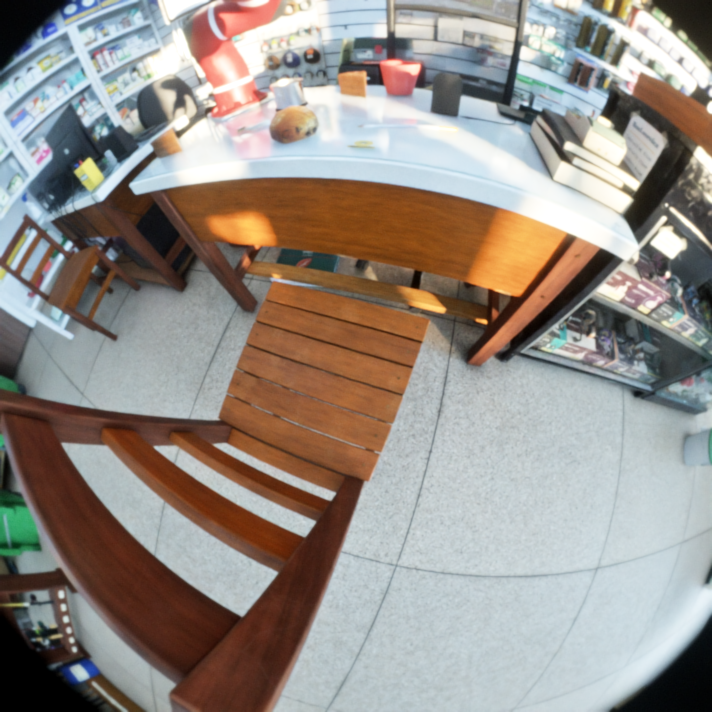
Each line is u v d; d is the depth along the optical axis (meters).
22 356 1.260
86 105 0.614
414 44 0.497
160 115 0.994
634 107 0.176
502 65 0.464
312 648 0.550
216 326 1.133
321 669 0.493
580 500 0.704
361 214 0.487
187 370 1.054
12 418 0.083
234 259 1.294
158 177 0.445
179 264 1.225
